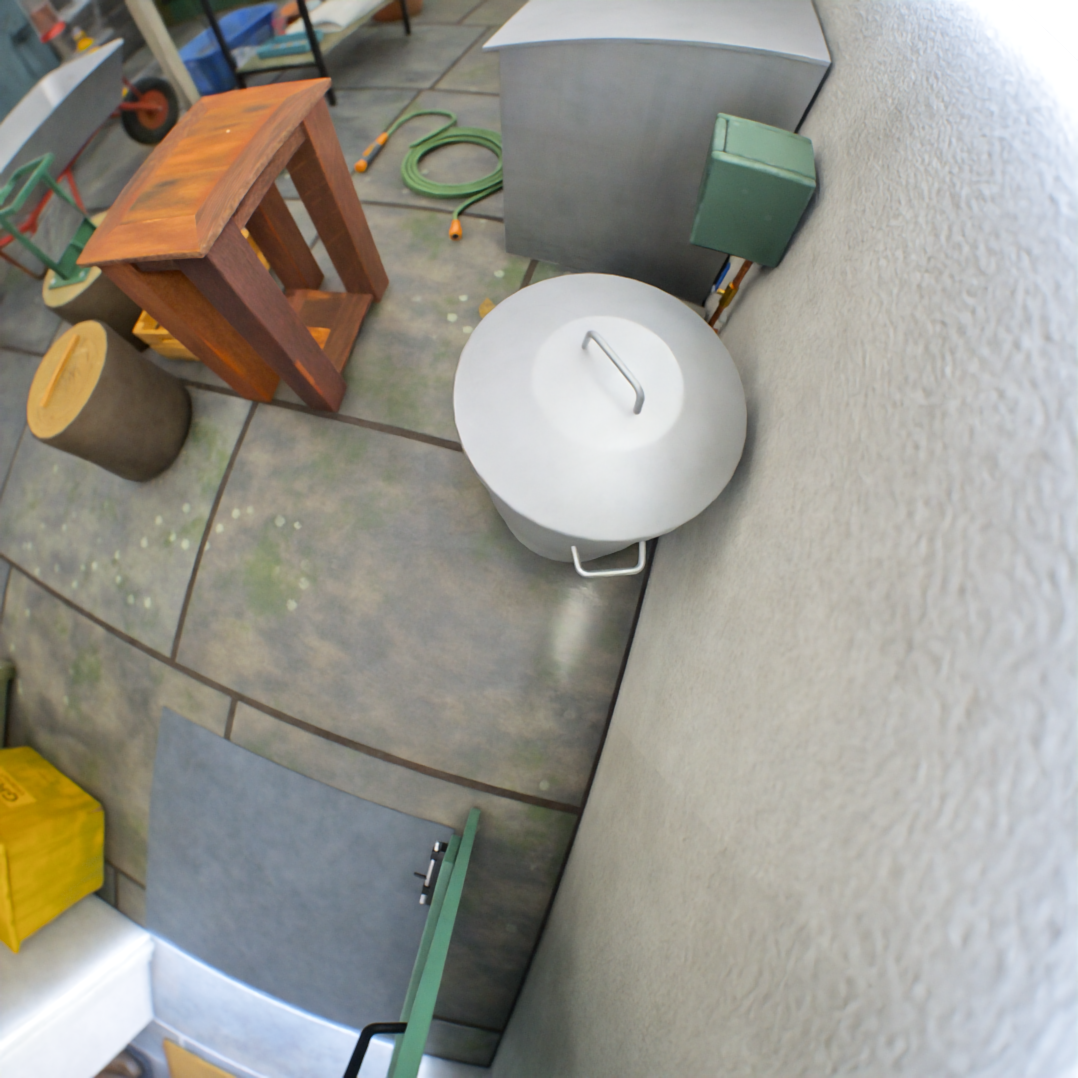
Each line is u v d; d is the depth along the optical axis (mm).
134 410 868
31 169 539
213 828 912
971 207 225
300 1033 805
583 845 883
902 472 302
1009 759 151
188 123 545
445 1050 832
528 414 572
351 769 974
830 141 489
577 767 1003
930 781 197
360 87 1376
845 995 170
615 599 1071
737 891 334
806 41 480
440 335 1164
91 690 948
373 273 1078
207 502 1060
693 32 520
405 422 1119
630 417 571
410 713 1005
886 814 219
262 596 1030
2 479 1027
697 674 619
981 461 220
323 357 968
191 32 1576
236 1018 792
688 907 398
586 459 566
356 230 920
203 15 1625
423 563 1064
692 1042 267
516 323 607
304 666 1009
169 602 1010
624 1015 398
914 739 222
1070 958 69
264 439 1095
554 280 637
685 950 361
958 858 154
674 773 578
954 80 211
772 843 320
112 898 830
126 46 1464
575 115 738
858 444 372
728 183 541
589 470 567
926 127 267
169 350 1063
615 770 856
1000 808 144
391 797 968
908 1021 122
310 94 556
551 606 1062
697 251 1030
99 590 999
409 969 879
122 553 1022
